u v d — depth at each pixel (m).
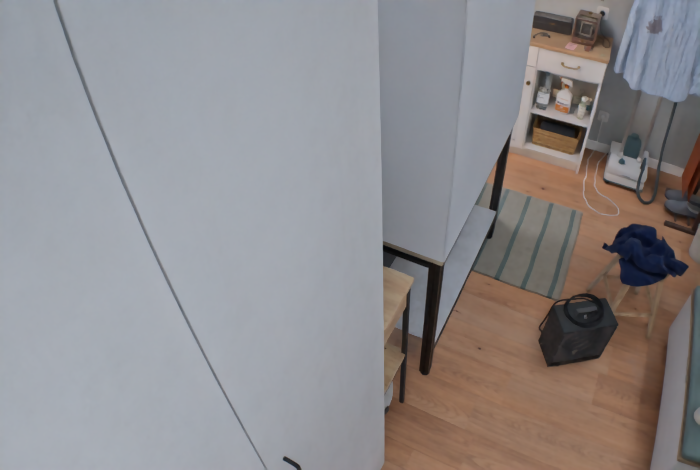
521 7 1.740
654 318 2.264
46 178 0.329
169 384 0.534
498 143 2.071
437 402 2.221
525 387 2.234
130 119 0.387
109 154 0.378
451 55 1.225
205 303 0.557
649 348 2.306
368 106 0.800
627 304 2.523
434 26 1.198
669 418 1.787
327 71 0.651
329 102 0.681
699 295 1.968
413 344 2.463
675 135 3.137
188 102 0.442
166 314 0.499
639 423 2.022
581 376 2.242
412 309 2.335
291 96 0.593
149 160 0.420
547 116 3.231
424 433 2.114
